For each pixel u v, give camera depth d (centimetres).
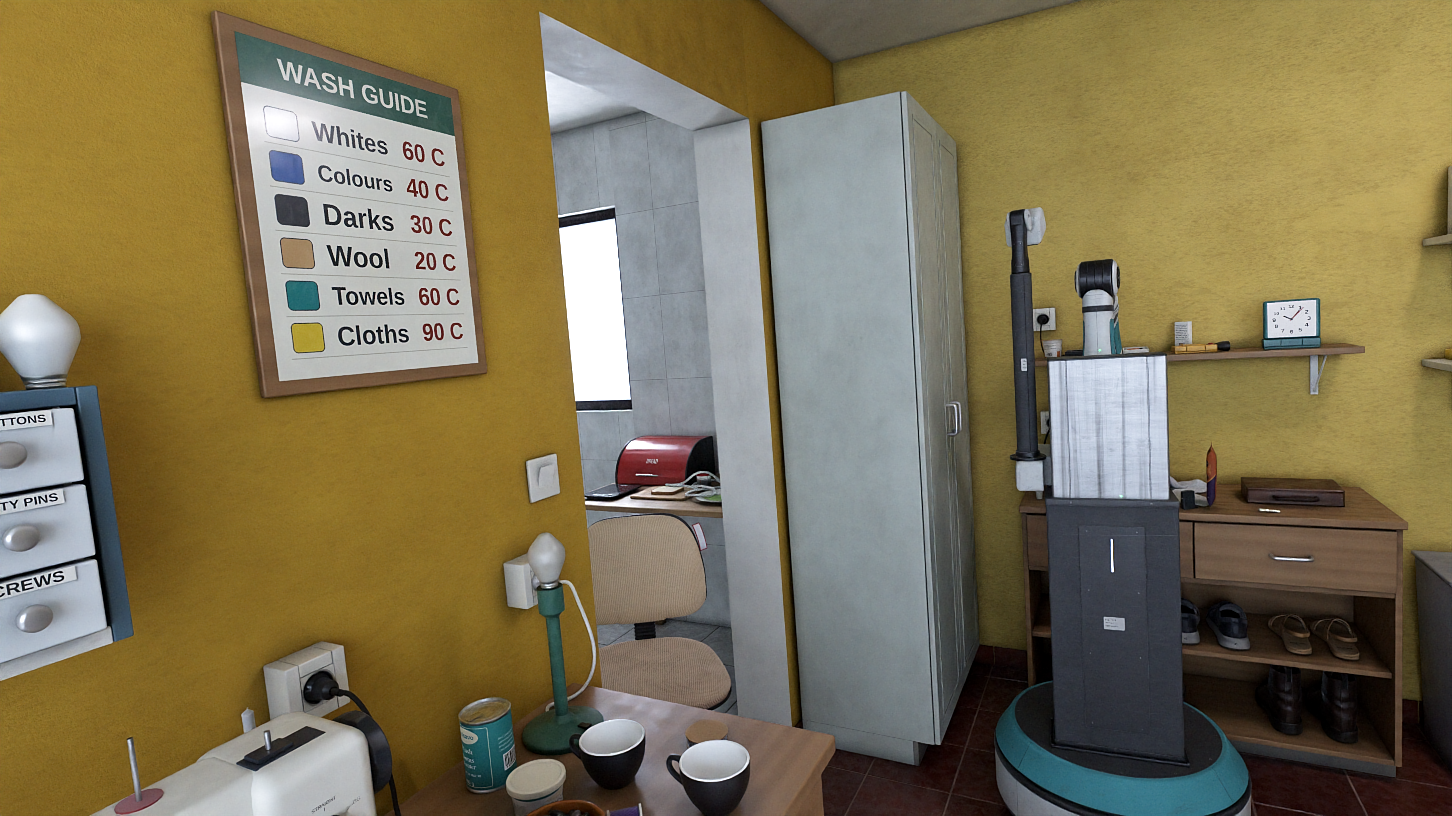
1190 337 242.7
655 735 118.2
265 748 66.3
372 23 110.0
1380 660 210.2
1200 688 248.2
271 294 94.4
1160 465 175.7
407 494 113.3
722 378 239.7
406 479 113.2
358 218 105.7
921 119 224.5
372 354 107.1
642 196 344.3
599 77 180.6
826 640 239.4
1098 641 183.7
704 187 235.0
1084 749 187.2
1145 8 244.6
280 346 95.3
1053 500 184.3
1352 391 230.6
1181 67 241.9
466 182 123.7
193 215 87.8
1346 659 211.1
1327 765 214.5
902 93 209.2
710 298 238.4
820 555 237.0
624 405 370.0
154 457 83.6
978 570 291.0
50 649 62.6
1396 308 223.5
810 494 236.2
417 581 114.5
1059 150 261.2
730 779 94.6
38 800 73.9
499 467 130.3
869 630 232.0
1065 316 266.3
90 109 79.2
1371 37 219.3
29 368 66.6
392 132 111.1
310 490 99.7
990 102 269.9
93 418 65.7
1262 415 242.2
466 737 105.9
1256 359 241.2
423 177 115.9
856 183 218.0
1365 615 223.7
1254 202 236.8
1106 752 185.3
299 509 98.3
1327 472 235.8
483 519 126.7
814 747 111.4
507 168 134.0
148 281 83.6
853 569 232.2
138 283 82.7
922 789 218.0
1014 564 284.3
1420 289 220.5
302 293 98.1
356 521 105.6
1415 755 216.5
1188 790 172.9
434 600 117.3
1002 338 277.1
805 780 103.7
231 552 90.6
